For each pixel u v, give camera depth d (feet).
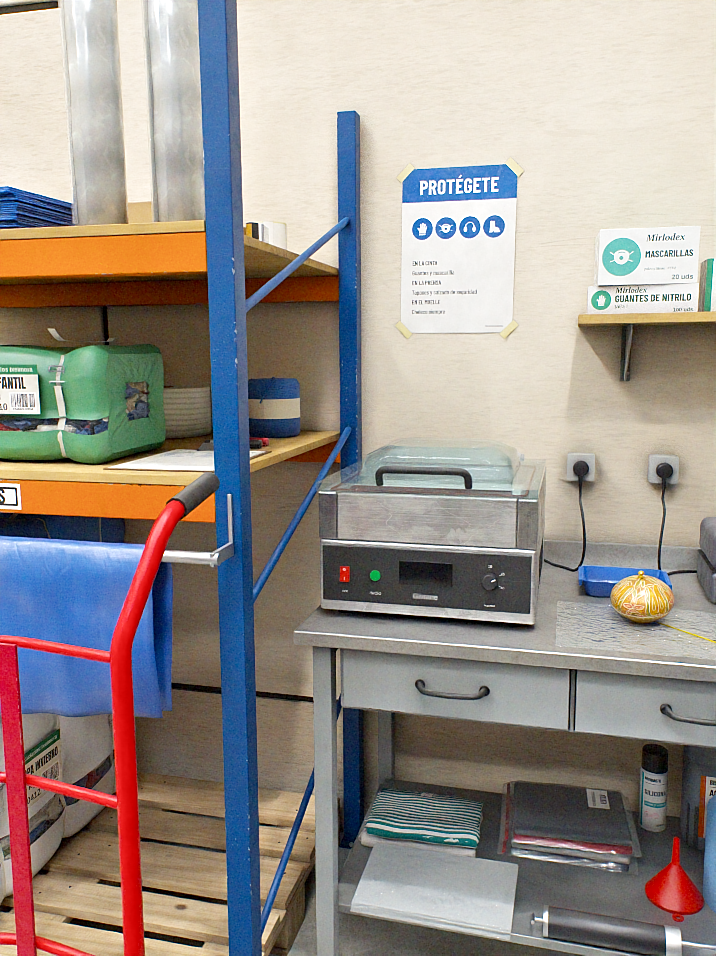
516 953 6.513
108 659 3.605
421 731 7.769
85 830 8.218
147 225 4.640
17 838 3.957
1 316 8.255
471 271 7.027
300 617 7.913
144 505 4.911
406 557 5.470
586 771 7.421
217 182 4.496
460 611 5.457
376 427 7.445
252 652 4.997
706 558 6.290
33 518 6.642
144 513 4.919
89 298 7.793
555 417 7.032
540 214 6.824
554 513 7.154
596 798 6.775
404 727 7.807
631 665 4.899
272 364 7.608
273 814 7.617
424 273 7.127
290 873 6.762
